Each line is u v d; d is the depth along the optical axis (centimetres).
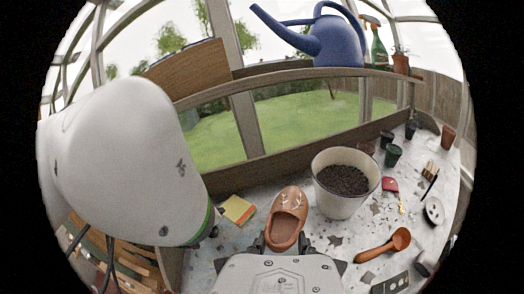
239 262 8.0
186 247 12.1
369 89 42.0
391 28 26.6
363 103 47.4
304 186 37.4
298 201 17.6
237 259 8.4
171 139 5.1
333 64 18.6
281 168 40.9
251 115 40.2
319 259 7.2
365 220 20.1
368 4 20.5
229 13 25.4
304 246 11.1
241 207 34.1
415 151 26.4
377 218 18.6
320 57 19.5
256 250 11.4
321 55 19.1
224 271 6.7
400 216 14.4
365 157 24.6
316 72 15.7
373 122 40.5
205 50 14.0
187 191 6.9
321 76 16.0
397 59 20.5
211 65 15.2
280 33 17.9
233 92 15.4
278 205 17.5
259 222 29.8
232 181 40.0
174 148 5.4
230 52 30.6
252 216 32.0
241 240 25.9
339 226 22.3
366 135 42.6
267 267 7.2
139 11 14.3
